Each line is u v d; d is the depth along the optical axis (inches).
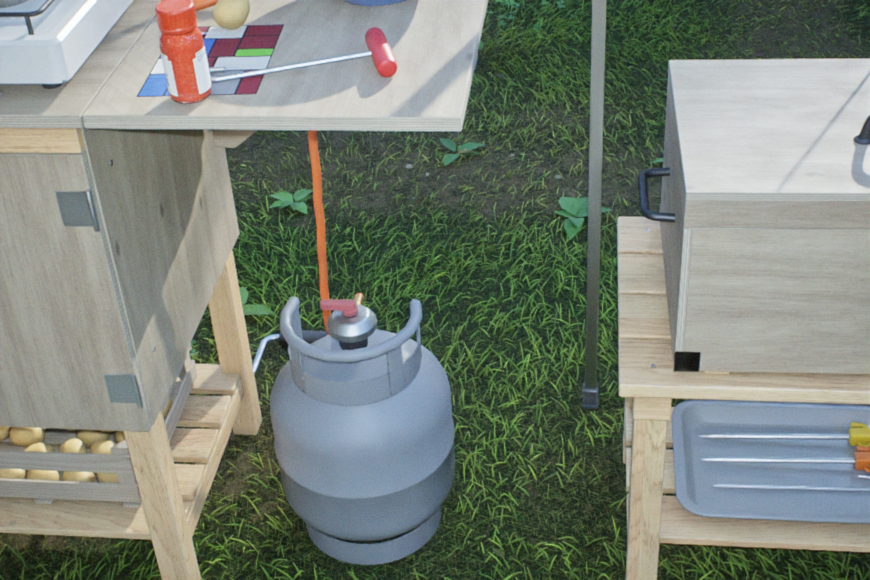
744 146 55.10
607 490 75.23
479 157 109.72
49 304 56.21
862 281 53.84
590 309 77.37
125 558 72.79
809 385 56.75
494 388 83.66
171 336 62.86
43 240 54.18
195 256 66.41
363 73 51.47
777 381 57.10
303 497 68.63
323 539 71.61
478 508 74.57
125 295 56.53
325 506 67.92
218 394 77.19
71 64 51.11
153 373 60.37
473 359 86.12
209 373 78.23
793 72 60.84
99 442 70.84
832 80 59.91
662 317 61.56
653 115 114.35
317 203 73.92
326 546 71.77
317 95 50.01
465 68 51.37
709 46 125.96
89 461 67.00
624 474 76.27
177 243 63.48
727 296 54.96
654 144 109.67
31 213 53.42
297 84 50.94
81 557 73.04
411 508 68.47
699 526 66.18
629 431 72.59
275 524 73.92
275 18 56.72
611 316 89.56
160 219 60.90
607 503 74.34
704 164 54.00
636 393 57.73
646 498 62.35
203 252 67.76
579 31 130.70
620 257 66.08
